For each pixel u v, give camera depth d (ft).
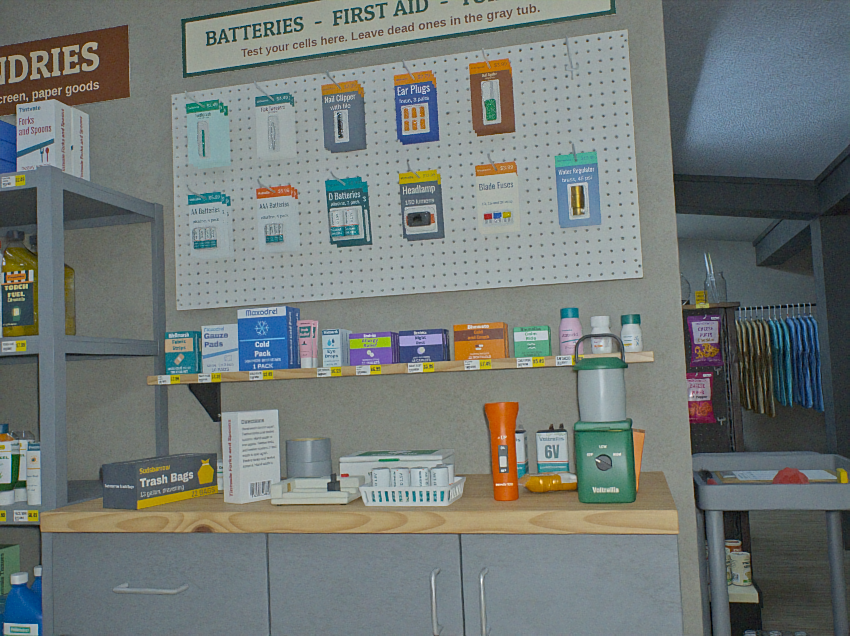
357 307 6.374
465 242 6.103
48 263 5.458
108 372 6.893
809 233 18.071
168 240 6.818
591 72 5.938
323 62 6.556
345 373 5.851
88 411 6.921
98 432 6.886
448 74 6.205
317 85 6.468
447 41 6.308
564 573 4.370
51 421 5.387
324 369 5.887
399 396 6.252
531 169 6.009
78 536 5.115
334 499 4.821
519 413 6.019
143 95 6.952
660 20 5.918
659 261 5.830
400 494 4.755
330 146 6.182
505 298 6.090
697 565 5.659
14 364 7.129
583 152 6.004
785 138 13.491
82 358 6.919
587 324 5.931
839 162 14.108
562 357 5.472
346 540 4.681
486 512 4.392
